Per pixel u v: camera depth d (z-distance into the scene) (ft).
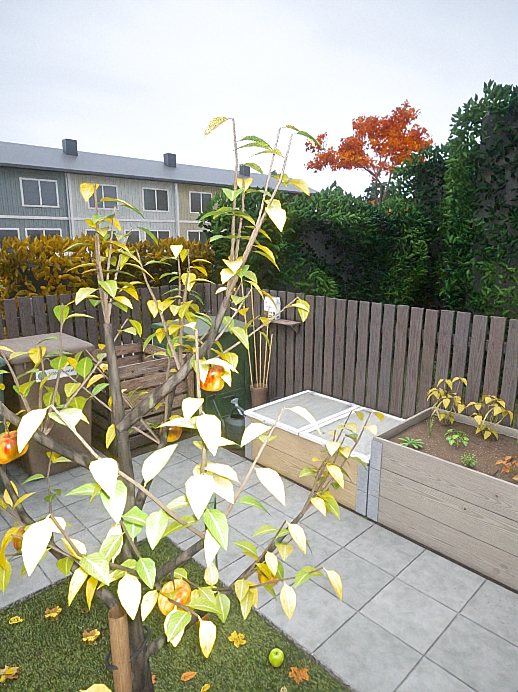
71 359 3.835
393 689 6.454
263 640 7.346
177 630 2.533
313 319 14.202
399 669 6.752
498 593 8.191
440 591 8.236
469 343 10.955
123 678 3.737
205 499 2.203
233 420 13.645
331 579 3.488
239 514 10.502
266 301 15.053
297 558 9.073
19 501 4.088
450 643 7.183
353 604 7.942
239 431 13.539
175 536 9.727
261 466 12.691
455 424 11.105
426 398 11.891
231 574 8.641
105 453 13.428
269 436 2.387
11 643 7.283
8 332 13.330
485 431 10.240
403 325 12.040
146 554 9.324
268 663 6.951
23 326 13.580
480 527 8.559
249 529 9.966
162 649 7.183
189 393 14.504
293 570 8.748
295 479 11.904
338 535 9.769
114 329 15.557
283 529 4.076
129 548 3.779
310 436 11.283
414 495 9.458
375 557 9.107
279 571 4.177
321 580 8.495
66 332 14.471
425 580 8.498
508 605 7.925
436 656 6.960
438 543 9.232
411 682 6.556
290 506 10.815
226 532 2.372
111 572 3.195
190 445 13.953
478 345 10.748
